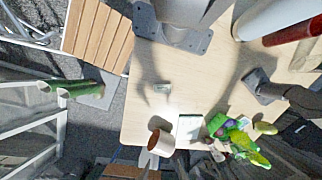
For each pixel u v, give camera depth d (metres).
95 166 1.325
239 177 1.314
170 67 0.200
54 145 0.986
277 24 0.122
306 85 0.270
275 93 0.200
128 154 1.383
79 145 1.187
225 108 0.272
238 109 0.280
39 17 0.632
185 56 0.193
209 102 0.255
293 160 0.900
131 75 0.197
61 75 0.805
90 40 0.377
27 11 0.613
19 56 0.712
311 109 0.148
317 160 0.844
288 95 0.173
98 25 0.360
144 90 0.216
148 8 0.144
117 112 1.038
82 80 0.712
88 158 1.315
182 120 0.262
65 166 1.331
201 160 1.590
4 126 0.579
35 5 0.605
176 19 0.076
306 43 0.213
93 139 1.171
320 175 0.752
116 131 1.158
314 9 0.093
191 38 0.170
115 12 0.349
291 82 0.259
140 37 0.169
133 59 0.184
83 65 0.788
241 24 0.155
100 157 1.336
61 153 1.186
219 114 0.262
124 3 0.652
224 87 0.239
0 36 0.253
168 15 0.072
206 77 0.220
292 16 0.106
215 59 0.204
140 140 0.288
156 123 0.265
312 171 0.788
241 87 0.246
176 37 0.139
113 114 1.044
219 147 0.358
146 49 0.179
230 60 0.209
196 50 0.180
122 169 0.464
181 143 0.319
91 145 1.212
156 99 0.230
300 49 0.218
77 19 0.345
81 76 0.822
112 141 1.226
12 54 0.702
